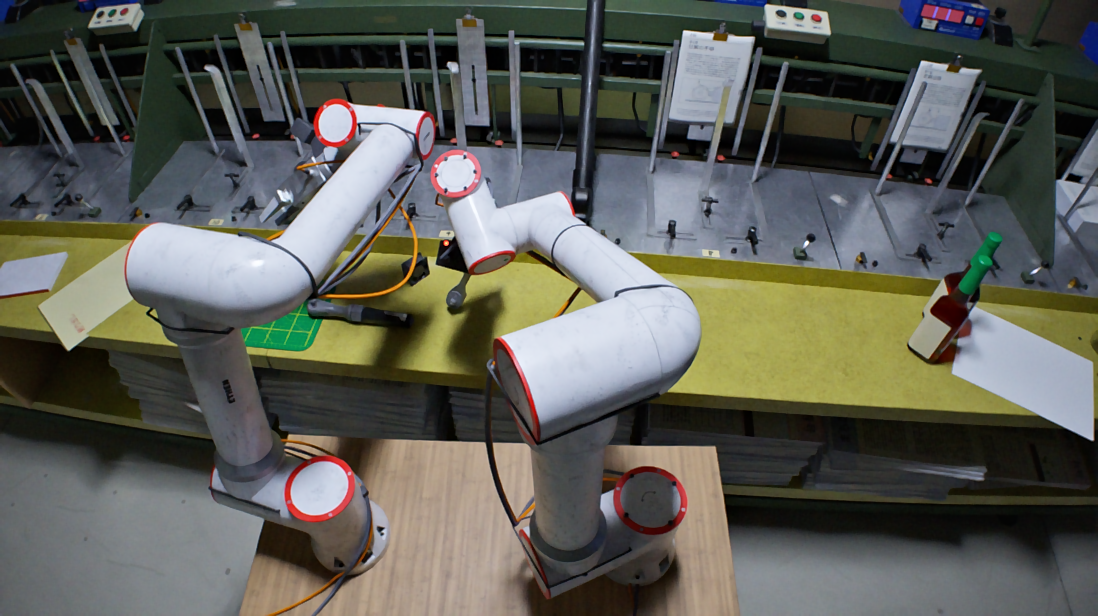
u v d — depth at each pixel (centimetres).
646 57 180.8
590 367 58.7
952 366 128.2
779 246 144.9
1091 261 142.6
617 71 174.2
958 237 148.4
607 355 59.3
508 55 167.0
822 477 153.0
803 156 200.1
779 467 154.0
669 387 63.7
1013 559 172.4
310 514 91.1
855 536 181.3
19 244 157.6
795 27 138.6
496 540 110.2
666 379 62.2
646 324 61.0
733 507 189.2
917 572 172.4
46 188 165.6
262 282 69.9
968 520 182.5
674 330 61.8
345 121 96.7
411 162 167.3
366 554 105.1
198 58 173.1
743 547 180.5
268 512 94.9
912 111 137.8
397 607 101.8
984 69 142.8
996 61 140.4
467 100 166.9
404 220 151.0
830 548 179.1
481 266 95.2
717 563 106.8
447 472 119.2
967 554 174.9
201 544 179.4
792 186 160.8
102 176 168.0
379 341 133.5
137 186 159.6
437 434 159.9
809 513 187.1
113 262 151.2
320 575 105.2
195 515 185.8
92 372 184.9
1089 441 161.5
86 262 151.6
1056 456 157.3
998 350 130.9
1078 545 173.2
